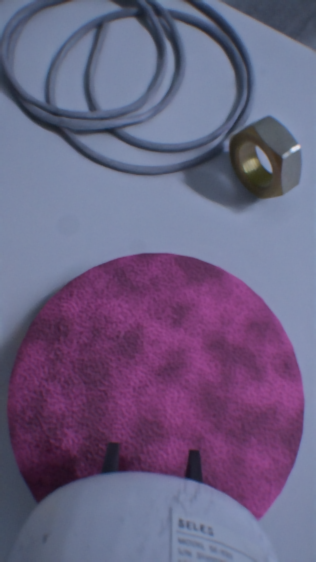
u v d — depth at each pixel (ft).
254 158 0.729
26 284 0.672
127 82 0.808
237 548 0.282
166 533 0.275
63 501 0.314
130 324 0.576
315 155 0.776
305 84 0.827
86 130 0.769
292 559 0.568
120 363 0.559
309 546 0.574
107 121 0.738
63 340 0.565
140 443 0.529
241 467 0.526
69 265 0.686
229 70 0.829
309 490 0.596
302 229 0.726
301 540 0.575
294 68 0.839
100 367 0.556
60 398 0.542
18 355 0.564
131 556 0.256
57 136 0.762
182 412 0.543
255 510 0.511
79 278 0.601
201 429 0.538
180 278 0.601
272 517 0.583
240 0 4.677
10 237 0.696
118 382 0.551
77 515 0.293
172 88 0.790
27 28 0.840
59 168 0.742
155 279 0.599
